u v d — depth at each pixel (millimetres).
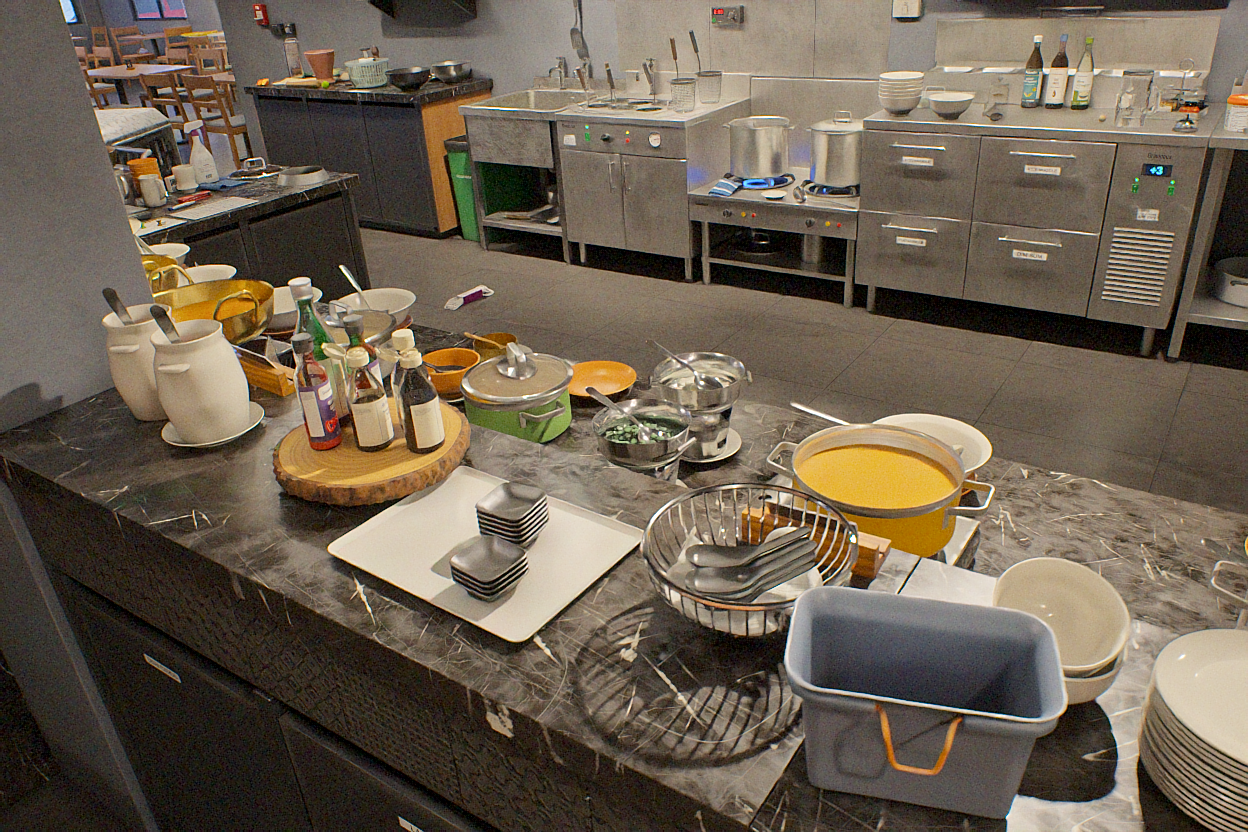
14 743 2087
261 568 1156
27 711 2096
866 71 4603
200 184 4108
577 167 4989
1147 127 3524
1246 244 4008
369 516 1247
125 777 1884
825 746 777
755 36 4847
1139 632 961
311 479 1252
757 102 4972
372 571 1124
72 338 1609
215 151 9226
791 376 3863
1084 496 1575
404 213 6025
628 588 1076
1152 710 777
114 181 1610
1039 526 1507
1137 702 877
